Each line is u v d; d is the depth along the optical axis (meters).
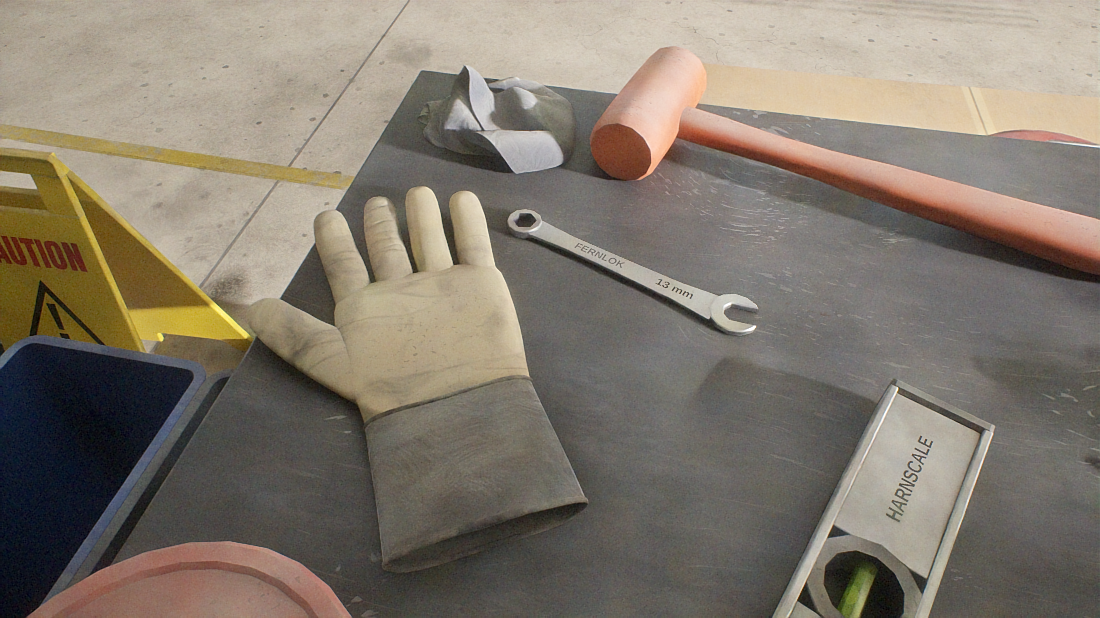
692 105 0.511
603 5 2.597
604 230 0.463
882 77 2.285
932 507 0.316
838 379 0.386
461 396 0.354
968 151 0.523
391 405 0.354
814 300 0.424
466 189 0.490
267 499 0.336
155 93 2.178
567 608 0.305
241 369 0.386
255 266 1.698
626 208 0.478
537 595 0.308
